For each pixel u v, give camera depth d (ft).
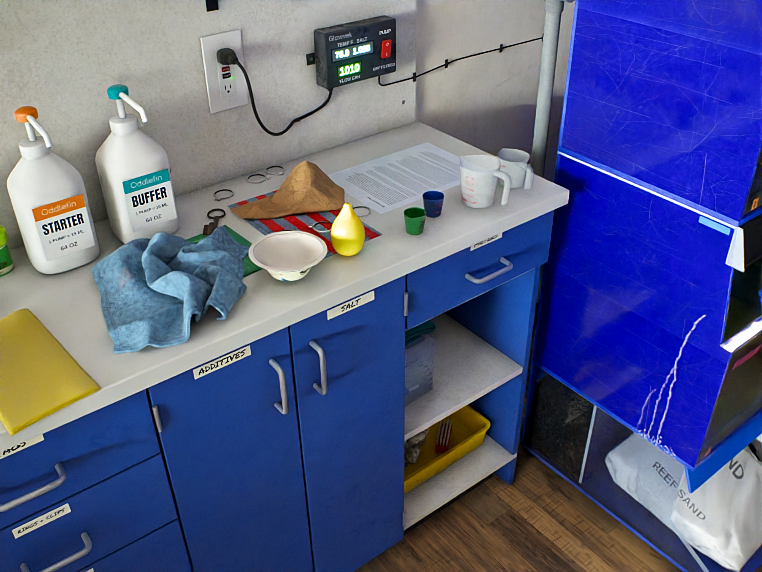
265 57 4.990
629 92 4.705
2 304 4.010
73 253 4.235
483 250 4.870
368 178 5.227
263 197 4.996
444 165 5.389
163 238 4.117
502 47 6.365
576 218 5.444
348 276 4.200
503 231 4.794
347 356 4.501
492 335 6.148
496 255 4.981
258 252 4.153
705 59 4.216
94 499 3.779
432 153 5.565
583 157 5.192
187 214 4.827
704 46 4.192
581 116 5.080
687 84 4.362
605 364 5.724
